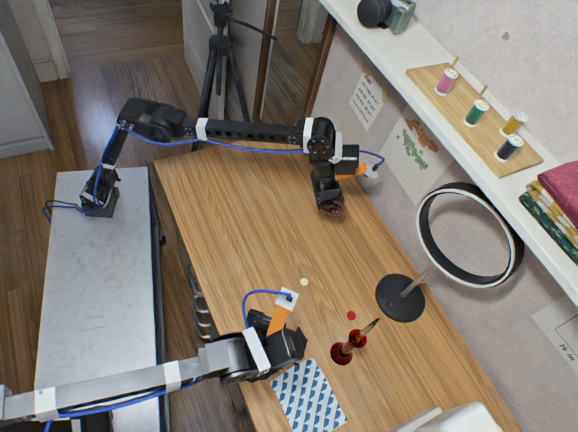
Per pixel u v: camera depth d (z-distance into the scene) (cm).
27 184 201.0
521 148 73.0
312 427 91.9
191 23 236.1
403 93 80.1
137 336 114.0
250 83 207.3
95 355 109.3
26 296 170.1
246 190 127.5
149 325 116.3
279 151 96.2
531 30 72.4
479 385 103.9
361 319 109.2
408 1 84.5
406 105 108.3
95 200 115.4
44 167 208.4
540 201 64.2
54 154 214.1
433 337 109.5
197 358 65.8
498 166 69.1
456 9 85.5
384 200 129.9
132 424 101.5
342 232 124.3
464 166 71.3
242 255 114.3
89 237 128.7
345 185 135.4
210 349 66.2
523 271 88.9
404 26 88.5
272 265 114.1
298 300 109.3
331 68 136.0
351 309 110.4
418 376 102.8
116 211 135.7
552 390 90.1
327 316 108.1
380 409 96.7
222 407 158.7
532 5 70.9
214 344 66.8
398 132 114.2
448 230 107.1
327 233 123.2
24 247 182.2
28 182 201.8
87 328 113.0
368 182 135.3
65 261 122.9
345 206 130.3
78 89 244.2
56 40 226.5
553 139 74.6
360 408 96.1
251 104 214.5
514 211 65.2
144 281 123.5
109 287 120.7
